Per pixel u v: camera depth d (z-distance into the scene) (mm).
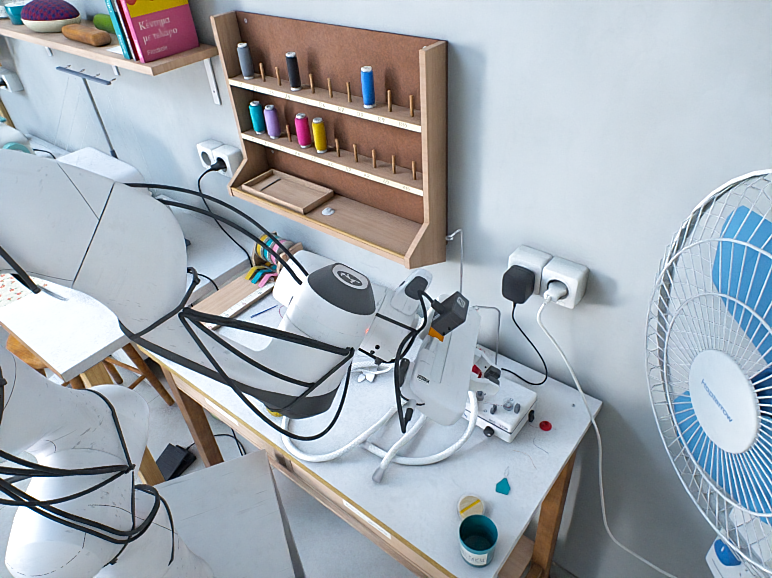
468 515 883
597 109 797
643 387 1002
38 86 2024
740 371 492
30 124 2279
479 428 1028
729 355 509
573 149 851
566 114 829
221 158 1442
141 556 736
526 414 1012
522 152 909
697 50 684
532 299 1059
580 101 806
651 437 1051
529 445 993
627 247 879
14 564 585
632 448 1096
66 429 653
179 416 2053
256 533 975
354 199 1226
